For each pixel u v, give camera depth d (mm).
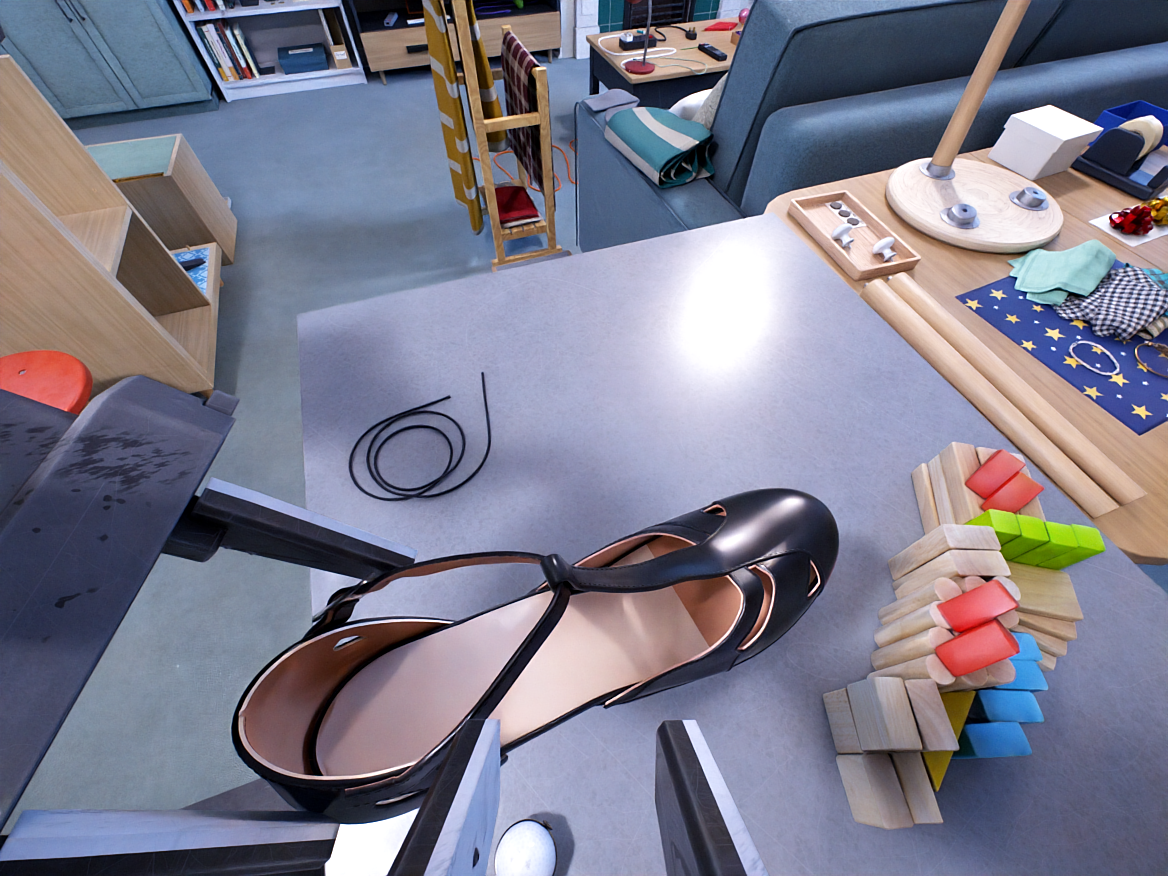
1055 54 1218
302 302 1839
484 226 2132
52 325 1176
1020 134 950
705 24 2391
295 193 2262
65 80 2400
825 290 652
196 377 1422
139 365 1332
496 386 550
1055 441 595
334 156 2459
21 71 1084
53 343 1208
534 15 2899
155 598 1214
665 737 102
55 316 1163
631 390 549
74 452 97
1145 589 428
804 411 535
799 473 491
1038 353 695
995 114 1068
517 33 2938
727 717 369
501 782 344
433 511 462
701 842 72
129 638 1161
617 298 638
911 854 325
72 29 2282
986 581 354
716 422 525
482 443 506
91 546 94
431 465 491
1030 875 320
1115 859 325
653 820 333
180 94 2584
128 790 997
